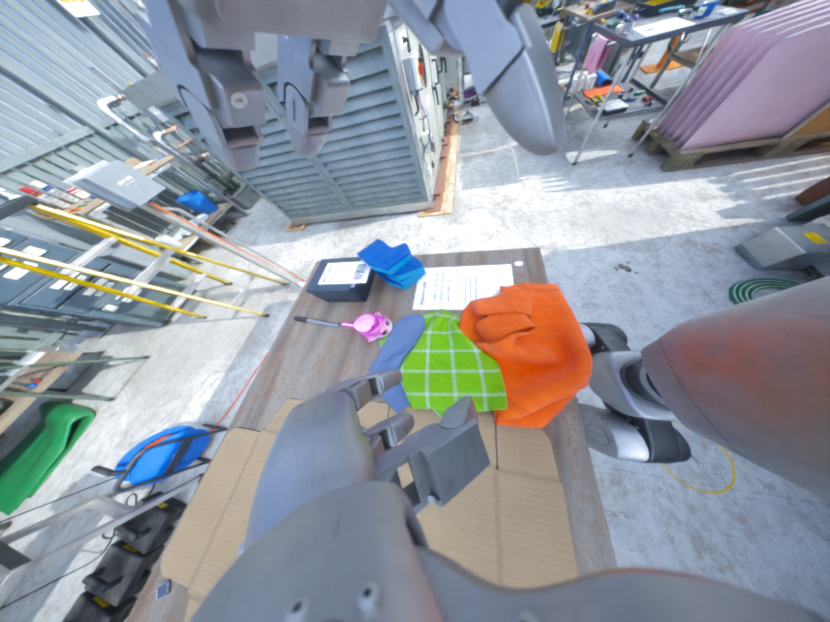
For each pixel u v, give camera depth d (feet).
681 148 4.544
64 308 4.326
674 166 4.764
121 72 6.705
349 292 1.319
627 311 3.414
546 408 0.895
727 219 3.923
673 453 0.975
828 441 0.395
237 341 4.922
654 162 5.188
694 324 0.650
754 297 3.089
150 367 5.073
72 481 3.886
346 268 1.395
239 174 5.338
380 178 5.201
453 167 7.120
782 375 0.439
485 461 0.318
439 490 0.265
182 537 0.957
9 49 5.079
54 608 2.905
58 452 4.191
